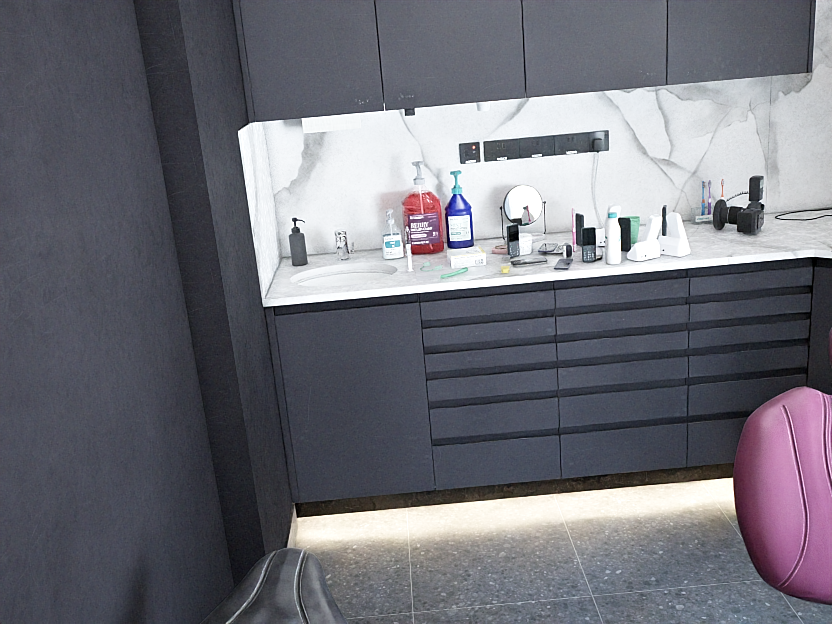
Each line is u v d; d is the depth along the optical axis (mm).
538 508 3443
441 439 3410
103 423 1757
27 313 1450
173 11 2265
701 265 3174
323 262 3602
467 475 3427
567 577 3004
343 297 3165
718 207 3485
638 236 3567
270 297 3174
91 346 1730
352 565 3181
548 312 3264
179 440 2311
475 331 3244
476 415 3349
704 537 3160
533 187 3681
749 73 3224
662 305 3271
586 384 3325
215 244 2458
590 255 3255
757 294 3270
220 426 2629
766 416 1781
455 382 3304
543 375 3307
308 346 3240
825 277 3191
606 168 3666
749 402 3371
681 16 3154
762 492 1755
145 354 2081
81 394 1654
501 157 3628
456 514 3452
